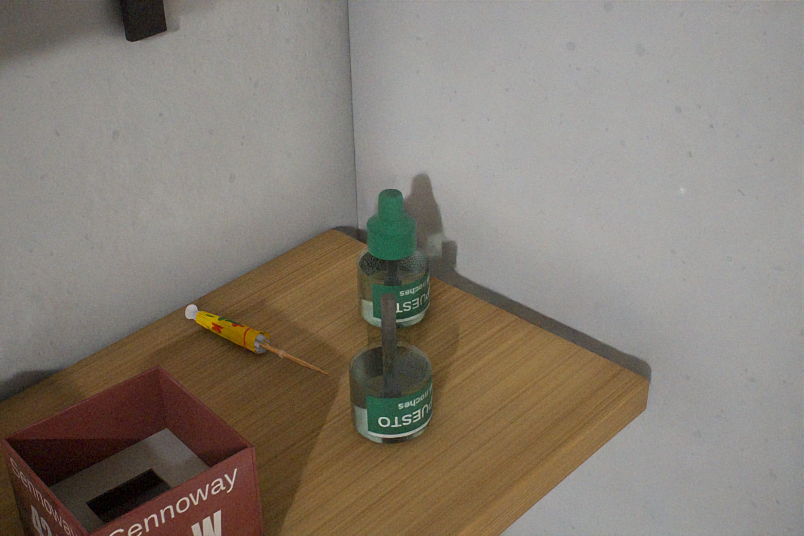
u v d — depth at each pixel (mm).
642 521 634
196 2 555
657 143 524
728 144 498
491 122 590
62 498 448
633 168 539
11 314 540
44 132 518
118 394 459
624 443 618
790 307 510
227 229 624
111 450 468
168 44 551
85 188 545
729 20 474
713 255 528
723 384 554
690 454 588
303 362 553
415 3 593
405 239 567
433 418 529
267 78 606
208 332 591
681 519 612
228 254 631
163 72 555
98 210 555
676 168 522
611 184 552
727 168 504
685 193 524
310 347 578
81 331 574
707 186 515
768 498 564
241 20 579
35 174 522
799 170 480
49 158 525
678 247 540
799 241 494
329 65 637
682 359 566
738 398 552
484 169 608
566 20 531
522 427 523
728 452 570
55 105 517
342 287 624
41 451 445
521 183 593
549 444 512
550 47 544
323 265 643
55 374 563
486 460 504
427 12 590
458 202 632
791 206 489
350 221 698
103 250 566
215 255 624
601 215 564
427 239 663
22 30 492
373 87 642
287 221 657
